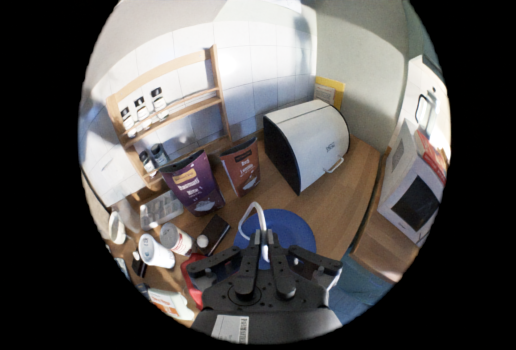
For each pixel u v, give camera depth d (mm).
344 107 658
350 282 214
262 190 418
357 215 275
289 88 647
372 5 192
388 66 309
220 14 291
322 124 442
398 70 259
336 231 258
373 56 368
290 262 75
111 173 152
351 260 222
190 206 278
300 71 647
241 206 368
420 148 104
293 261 75
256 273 54
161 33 187
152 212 267
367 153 496
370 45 353
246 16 347
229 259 69
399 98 307
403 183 149
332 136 434
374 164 427
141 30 97
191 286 108
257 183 429
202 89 378
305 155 371
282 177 458
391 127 396
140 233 180
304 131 405
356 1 261
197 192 274
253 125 595
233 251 79
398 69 256
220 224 279
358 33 378
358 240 212
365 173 403
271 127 435
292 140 377
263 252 116
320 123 442
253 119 580
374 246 156
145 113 236
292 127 410
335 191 375
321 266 51
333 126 453
